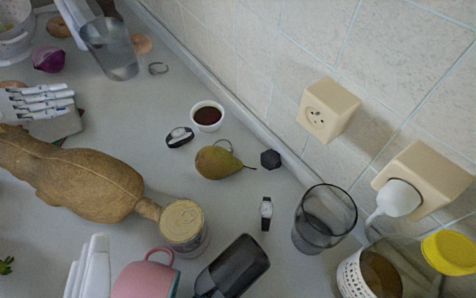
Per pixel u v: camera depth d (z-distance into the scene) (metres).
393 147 0.366
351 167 0.458
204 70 0.726
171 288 0.426
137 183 0.525
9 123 0.539
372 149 0.397
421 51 0.278
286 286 0.491
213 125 0.621
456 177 0.304
